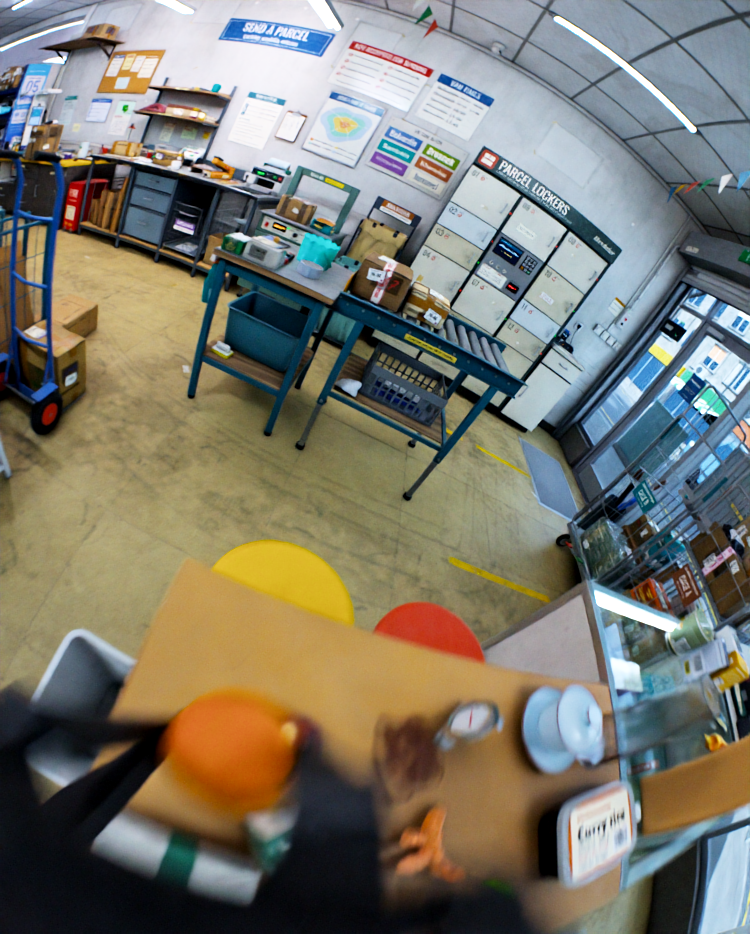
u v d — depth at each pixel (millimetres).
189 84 1940
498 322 2865
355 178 2643
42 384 1065
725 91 500
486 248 2515
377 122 2273
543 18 892
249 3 1322
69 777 325
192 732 88
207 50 1684
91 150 2179
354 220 2900
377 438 2267
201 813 176
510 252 2480
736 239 1802
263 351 1683
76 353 1194
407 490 2056
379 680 342
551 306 2694
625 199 2302
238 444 1690
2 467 882
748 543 1208
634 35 598
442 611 796
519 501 2580
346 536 1627
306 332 1457
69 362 1169
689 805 227
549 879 190
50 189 1936
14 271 802
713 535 1295
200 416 1686
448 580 1724
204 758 81
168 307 2197
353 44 1742
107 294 1968
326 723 286
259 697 277
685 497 1432
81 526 1029
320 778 54
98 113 1951
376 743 290
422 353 3146
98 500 1130
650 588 1554
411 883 182
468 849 223
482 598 1740
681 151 1404
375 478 1997
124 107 1983
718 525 1288
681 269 2546
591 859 192
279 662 311
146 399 1576
